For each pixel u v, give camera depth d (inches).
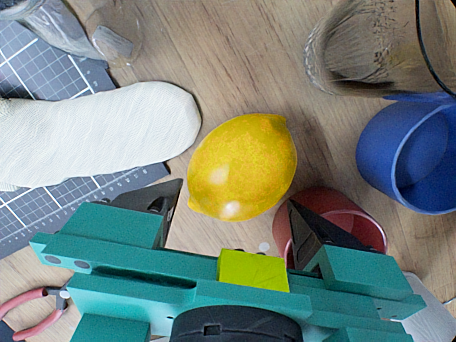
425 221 9.17
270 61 7.23
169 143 7.73
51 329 11.30
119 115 7.36
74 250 3.58
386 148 6.58
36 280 10.24
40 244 3.99
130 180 8.47
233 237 9.43
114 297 3.28
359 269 4.40
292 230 6.53
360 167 8.04
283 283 3.41
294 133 8.00
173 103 7.34
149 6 6.74
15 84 7.35
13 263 9.93
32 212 8.93
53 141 7.63
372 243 7.87
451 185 7.42
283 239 7.57
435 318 7.93
